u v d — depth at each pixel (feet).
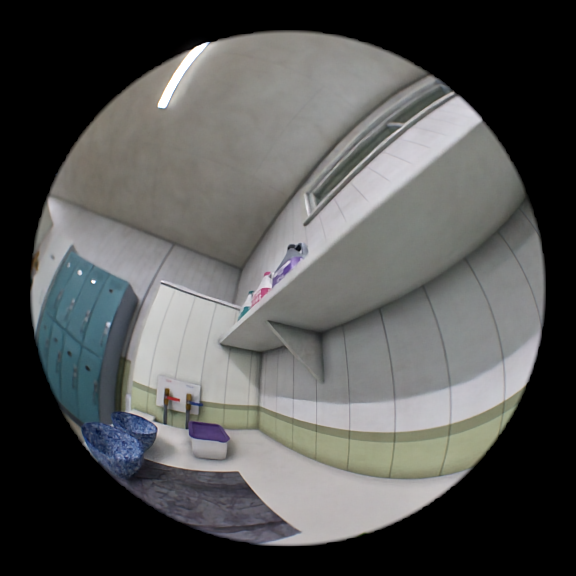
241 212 5.466
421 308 0.874
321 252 0.724
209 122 2.386
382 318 1.158
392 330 1.038
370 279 0.873
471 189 0.242
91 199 2.456
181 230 5.912
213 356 2.333
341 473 0.612
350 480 0.474
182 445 0.801
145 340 1.716
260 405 2.254
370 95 1.438
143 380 1.391
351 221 0.596
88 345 1.575
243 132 2.915
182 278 6.099
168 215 5.112
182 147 2.876
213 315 2.692
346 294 1.021
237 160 3.719
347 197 2.124
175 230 5.860
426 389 0.606
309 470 0.742
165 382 1.584
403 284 0.904
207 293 6.571
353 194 2.007
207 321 2.569
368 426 0.809
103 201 3.087
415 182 0.356
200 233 6.186
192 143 2.868
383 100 1.438
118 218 4.357
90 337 1.731
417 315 0.888
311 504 0.257
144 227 5.338
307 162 3.850
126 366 3.016
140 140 1.872
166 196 4.333
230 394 2.147
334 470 0.686
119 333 3.013
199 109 1.863
